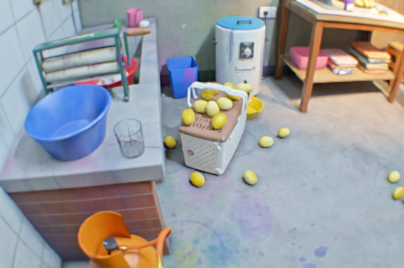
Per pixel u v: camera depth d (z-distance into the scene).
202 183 1.516
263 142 1.750
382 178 1.525
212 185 1.549
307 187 1.514
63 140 0.731
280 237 1.274
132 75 1.389
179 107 2.145
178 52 2.239
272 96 2.256
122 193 0.890
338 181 1.535
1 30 0.798
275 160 1.690
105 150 0.865
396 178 1.458
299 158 1.698
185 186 1.545
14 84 0.922
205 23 2.121
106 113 0.841
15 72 0.931
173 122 2.000
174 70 2.050
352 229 1.270
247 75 1.996
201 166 1.594
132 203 0.931
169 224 1.349
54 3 1.344
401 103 2.206
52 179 0.786
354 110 2.105
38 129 0.845
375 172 1.569
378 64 2.051
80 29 1.901
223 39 1.871
